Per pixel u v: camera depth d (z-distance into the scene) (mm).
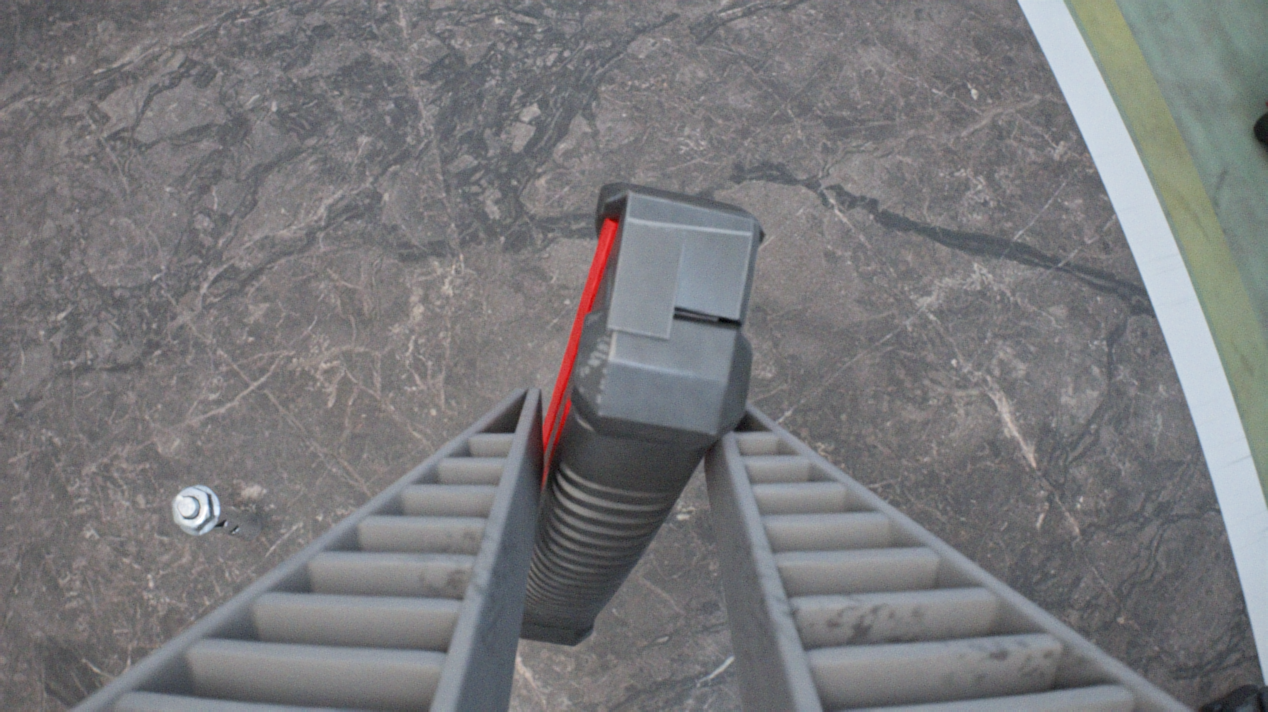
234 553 404
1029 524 413
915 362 432
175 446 416
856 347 434
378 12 477
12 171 452
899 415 426
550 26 476
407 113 461
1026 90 472
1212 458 425
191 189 449
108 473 412
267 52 471
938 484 417
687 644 398
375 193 450
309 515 409
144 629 393
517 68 469
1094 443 423
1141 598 404
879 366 431
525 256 442
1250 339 1185
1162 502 416
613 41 474
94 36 474
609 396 123
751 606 100
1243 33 1326
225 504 372
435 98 464
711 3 481
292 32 474
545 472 164
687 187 453
